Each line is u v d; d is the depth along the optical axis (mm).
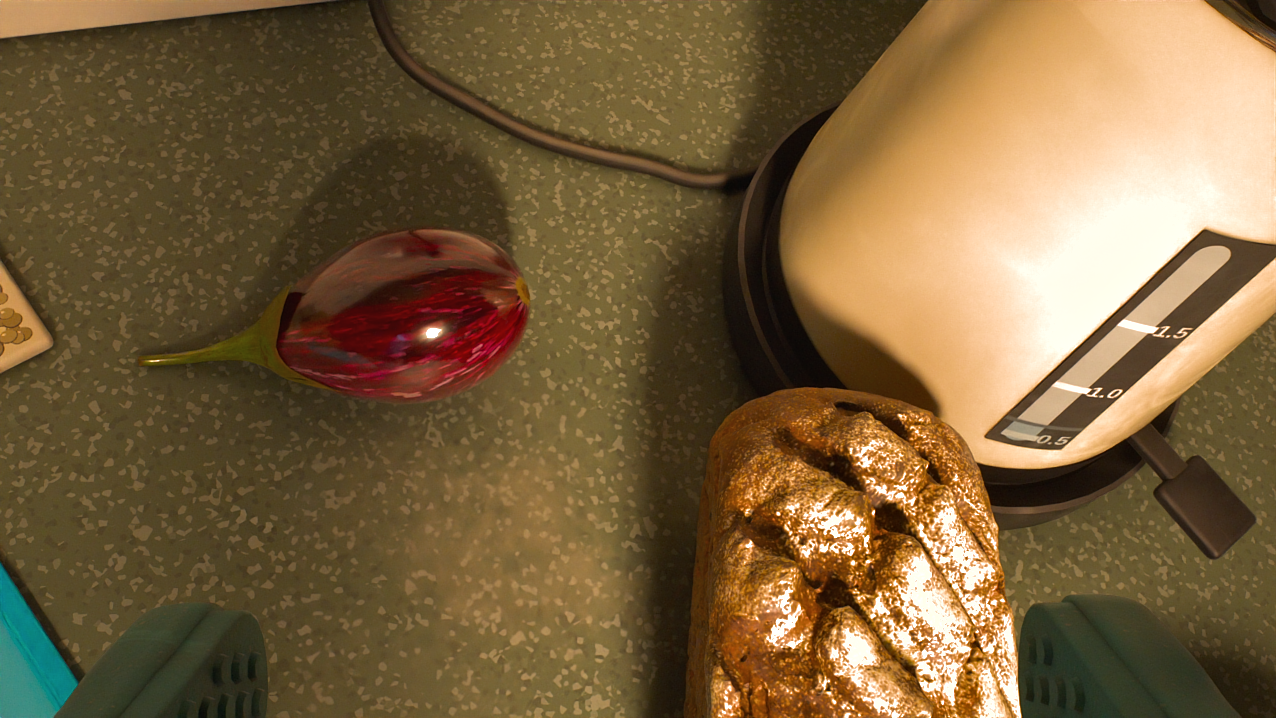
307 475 381
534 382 412
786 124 487
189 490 371
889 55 363
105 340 388
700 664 330
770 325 417
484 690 361
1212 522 392
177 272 404
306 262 416
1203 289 303
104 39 442
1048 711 112
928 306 349
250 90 444
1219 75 256
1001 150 304
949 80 314
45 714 330
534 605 376
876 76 366
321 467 383
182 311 398
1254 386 473
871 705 272
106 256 402
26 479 363
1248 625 423
